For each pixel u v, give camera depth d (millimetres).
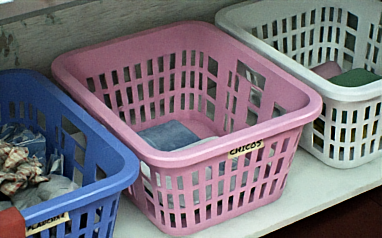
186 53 2184
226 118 2246
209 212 1918
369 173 2038
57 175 1777
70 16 2076
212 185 1803
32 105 1973
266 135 1764
